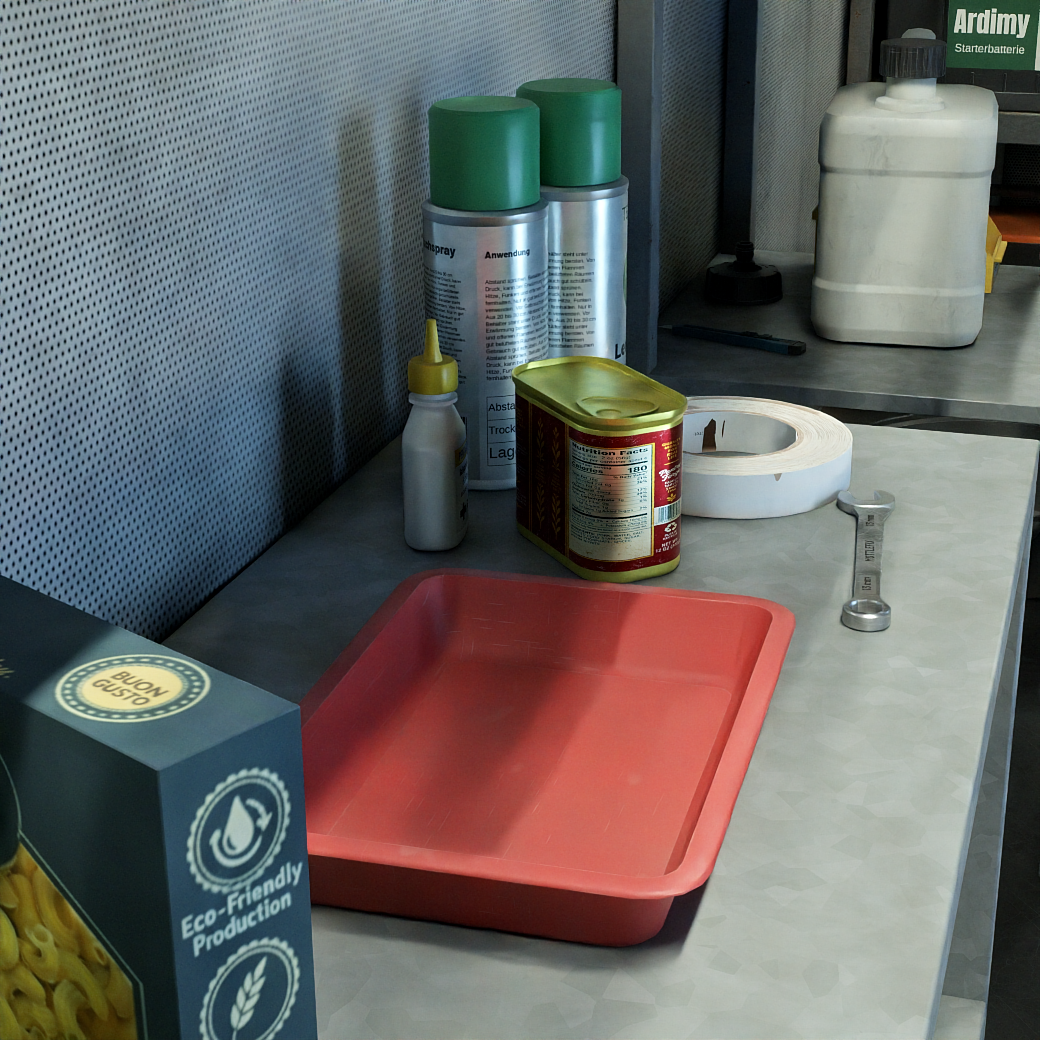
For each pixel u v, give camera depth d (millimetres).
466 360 1013
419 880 638
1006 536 974
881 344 1675
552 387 943
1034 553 2158
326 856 643
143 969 379
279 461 978
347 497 1033
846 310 1655
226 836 373
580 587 829
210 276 883
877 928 647
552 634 833
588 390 938
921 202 1611
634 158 1539
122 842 371
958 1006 1213
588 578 922
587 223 1047
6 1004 423
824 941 640
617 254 1066
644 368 1597
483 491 1040
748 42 1906
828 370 1604
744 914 656
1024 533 1003
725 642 814
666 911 632
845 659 842
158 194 827
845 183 1621
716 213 1970
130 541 835
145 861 368
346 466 1067
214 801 368
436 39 1135
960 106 1624
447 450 940
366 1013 605
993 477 1054
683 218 1824
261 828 380
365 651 771
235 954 383
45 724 379
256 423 947
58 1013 408
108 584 820
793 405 1096
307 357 999
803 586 917
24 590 434
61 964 401
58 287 757
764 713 719
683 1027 597
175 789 360
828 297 1659
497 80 1251
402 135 1098
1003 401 1523
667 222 1761
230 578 936
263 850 382
